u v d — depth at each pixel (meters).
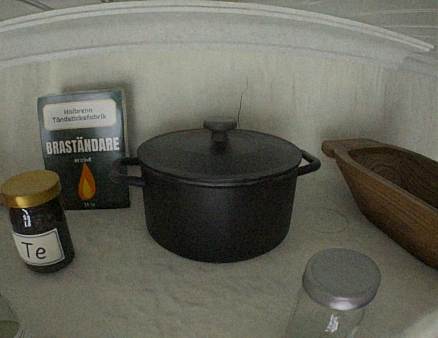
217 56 0.467
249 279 0.292
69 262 0.289
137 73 0.448
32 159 0.456
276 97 0.510
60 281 0.265
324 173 0.567
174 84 0.467
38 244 0.252
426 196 0.386
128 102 0.460
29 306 0.220
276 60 0.489
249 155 0.322
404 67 0.791
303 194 0.487
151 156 0.331
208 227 0.298
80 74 0.428
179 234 0.312
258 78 0.493
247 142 0.361
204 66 0.467
